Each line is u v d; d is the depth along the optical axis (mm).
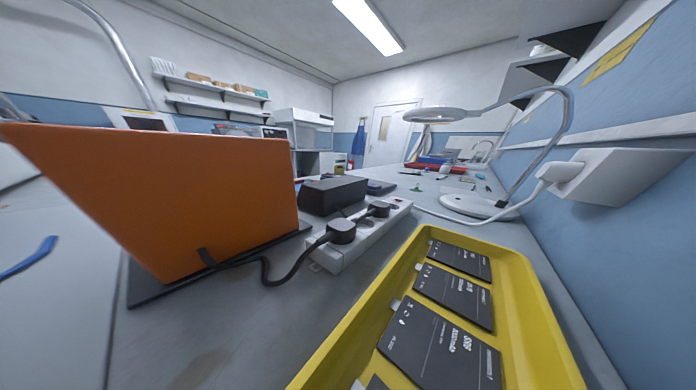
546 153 301
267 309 139
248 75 2366
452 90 2320
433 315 135
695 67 176
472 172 1087
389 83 2799
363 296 131
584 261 177
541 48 837
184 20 1758
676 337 98
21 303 134
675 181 139
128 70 1491
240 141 140
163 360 104
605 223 178
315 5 1528
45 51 1323
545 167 216
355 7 1484
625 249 147
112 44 1391
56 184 85
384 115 3070
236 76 2271
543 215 297
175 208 126
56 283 153
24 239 211
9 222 246
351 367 104
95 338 114
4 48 1217
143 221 115
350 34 1906
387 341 116
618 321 126
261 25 1833
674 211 129
